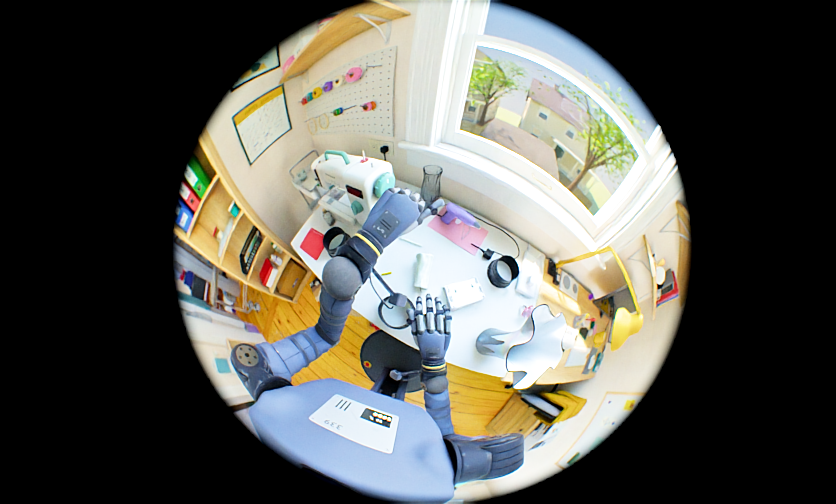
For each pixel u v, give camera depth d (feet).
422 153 1.704
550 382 1.095
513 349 1.101
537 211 1.624
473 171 1.604
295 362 0.480
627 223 0.545
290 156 1.962
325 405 0.265
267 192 1.804
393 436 0.221
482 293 1.631
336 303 0.724
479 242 2.020
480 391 2.824
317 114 1.424
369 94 1.060
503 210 2.026
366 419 0.299
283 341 0.531
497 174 1.527
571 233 1.374
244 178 0.792
